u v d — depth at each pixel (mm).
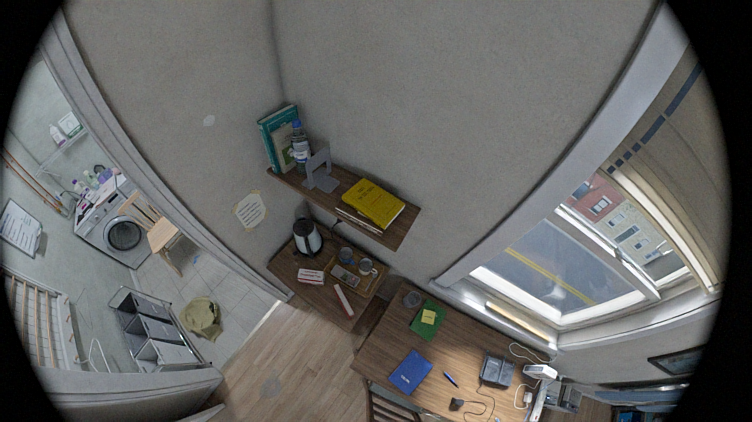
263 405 1063
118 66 169
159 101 299
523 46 214
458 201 551
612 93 149
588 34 127
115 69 166
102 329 570
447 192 554
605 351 465
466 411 665
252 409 1021
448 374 802
